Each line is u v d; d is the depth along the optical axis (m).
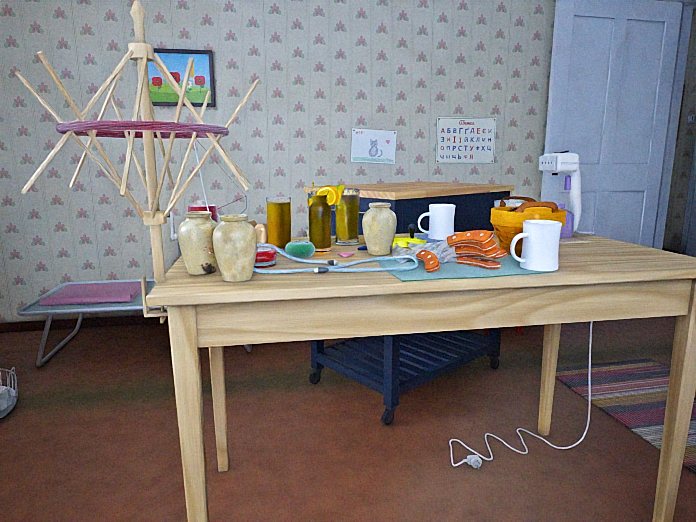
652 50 3.131
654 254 1.254
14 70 2.686
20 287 2.912
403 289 0.964
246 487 1.529
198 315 0.946
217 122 2.928
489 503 1.454
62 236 2.898
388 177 3.184
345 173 3.128
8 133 2.741
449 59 3.104
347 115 3.058
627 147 3.230
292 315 0.981
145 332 2.925
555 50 2.979
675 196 5.225
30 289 2.924
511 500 1.467
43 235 2.878
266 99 2.953
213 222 1.035
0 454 1.705
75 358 2.539
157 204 0.915
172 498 1.480
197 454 0.990
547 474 1.588
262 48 2.892
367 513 1.414
